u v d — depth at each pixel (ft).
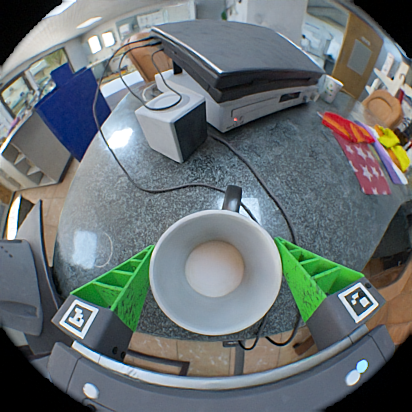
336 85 0.972
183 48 0.477
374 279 1.132
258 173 0.746
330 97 1.175
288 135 0.887
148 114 0.561
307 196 0.677
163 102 0.601
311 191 0.689
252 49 0.530
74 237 0.607
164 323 0.443
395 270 0.816
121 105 1.220
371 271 2.078
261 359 1.616
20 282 0.229
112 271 0.231
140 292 0.230
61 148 3.541
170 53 0.607
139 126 0.982
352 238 0.548
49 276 0.414
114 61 9.469
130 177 0.766
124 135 0.949
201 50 0.450
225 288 0.495
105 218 0.659
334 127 0.971
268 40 0.622
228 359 1.697
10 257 0.238
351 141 0.895
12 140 1.257
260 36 0.615
